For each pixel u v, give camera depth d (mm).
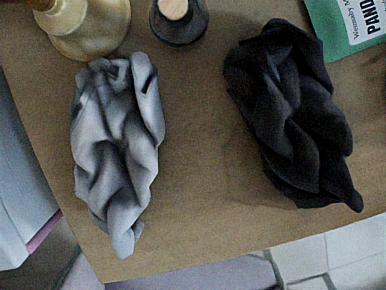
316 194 241
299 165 216
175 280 795
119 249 213
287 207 273
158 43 230
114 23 211
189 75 237
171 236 283
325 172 213
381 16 204
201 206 273
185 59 233
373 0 201
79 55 223
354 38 213
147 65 198
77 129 189
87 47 214
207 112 246
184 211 274
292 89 192
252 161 259
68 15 170
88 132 192
